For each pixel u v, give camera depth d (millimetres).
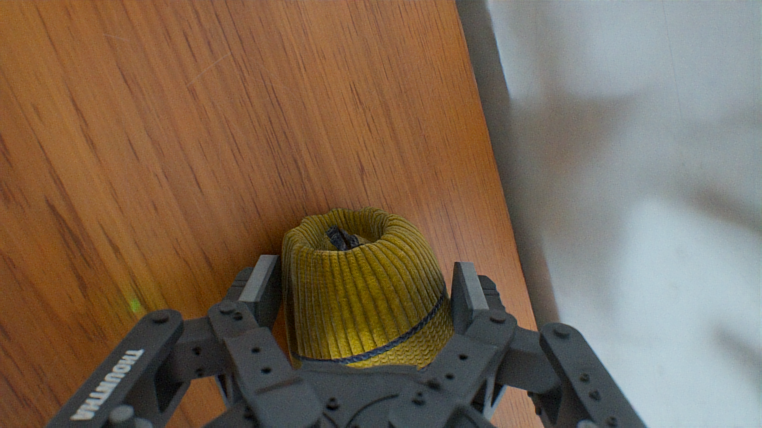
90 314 176
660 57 220
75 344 174
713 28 200
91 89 170
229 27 195
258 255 210
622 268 283
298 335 191
